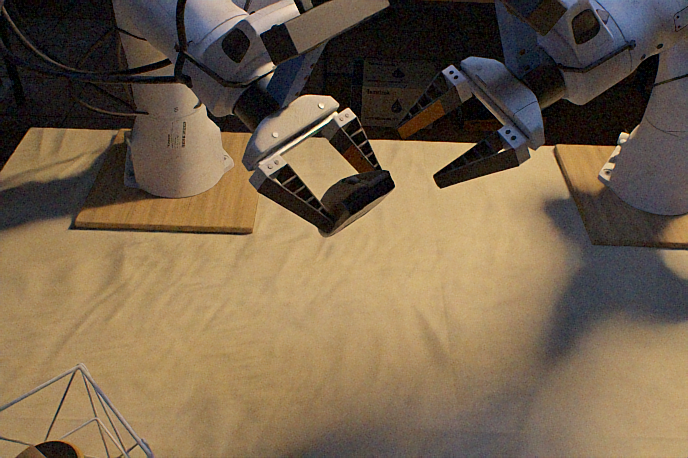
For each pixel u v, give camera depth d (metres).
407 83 2.483
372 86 2.458
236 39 0.595
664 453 0.837
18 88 3.007
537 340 0.968
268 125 0.628
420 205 1.194
